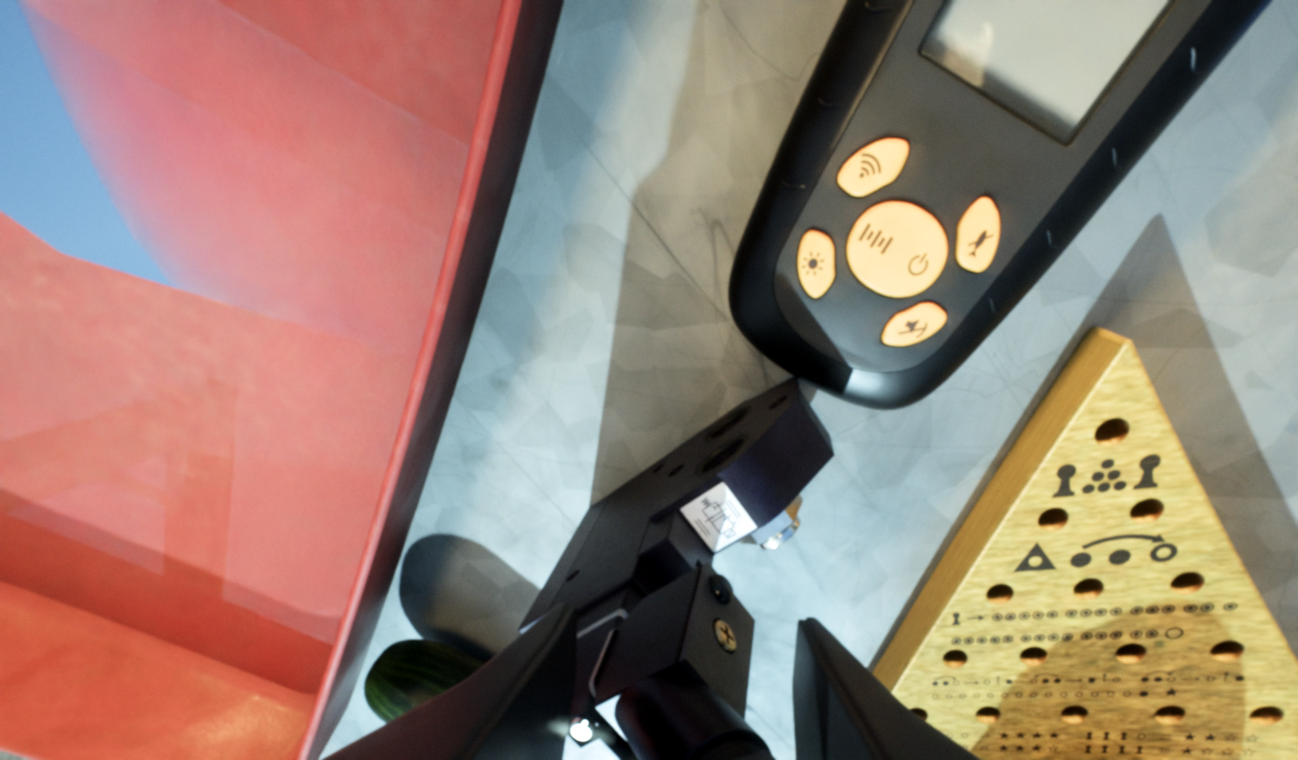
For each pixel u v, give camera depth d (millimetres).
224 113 174
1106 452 172
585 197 177
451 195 174
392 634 259
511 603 244
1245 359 176
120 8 168
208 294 197
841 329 158
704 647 100
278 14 163
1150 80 132
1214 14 128
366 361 200
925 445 195
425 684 228
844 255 149
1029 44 132
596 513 205
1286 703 199
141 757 245
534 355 198
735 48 159
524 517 226
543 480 218
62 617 265
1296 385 178
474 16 157
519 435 211
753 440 152
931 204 142
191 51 169
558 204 178
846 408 193
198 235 189
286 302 195
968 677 210
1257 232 164
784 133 149
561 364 198
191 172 182
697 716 85
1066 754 218
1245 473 189
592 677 107
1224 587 185
